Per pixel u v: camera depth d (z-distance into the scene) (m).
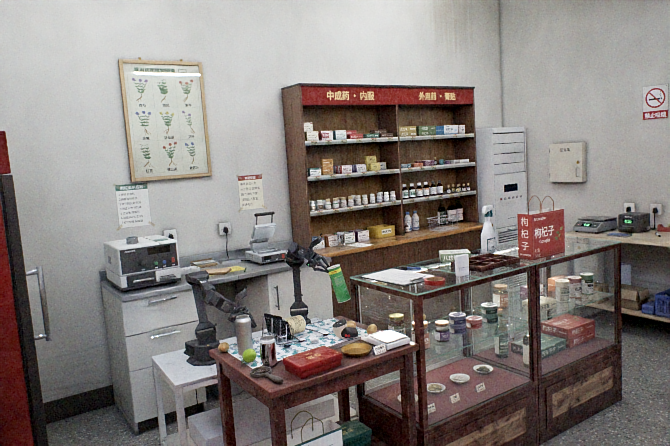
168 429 3.344
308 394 2.099
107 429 3.395
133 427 3.320
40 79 3.389
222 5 4.009
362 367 2.200
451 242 4.898
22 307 2.112
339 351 2.337
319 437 2.244
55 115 3.447
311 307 3.910
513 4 5.516
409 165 4.813
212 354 2.430
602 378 3.195
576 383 3.053
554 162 5.262
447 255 2.941
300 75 4.406
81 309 3.601
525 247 2.886
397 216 4.786
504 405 2.717
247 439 2.799
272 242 4.357
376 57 4.818
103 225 3.645
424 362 2.390
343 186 4.688
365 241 4.581
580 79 5.023
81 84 3.519
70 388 3.593
